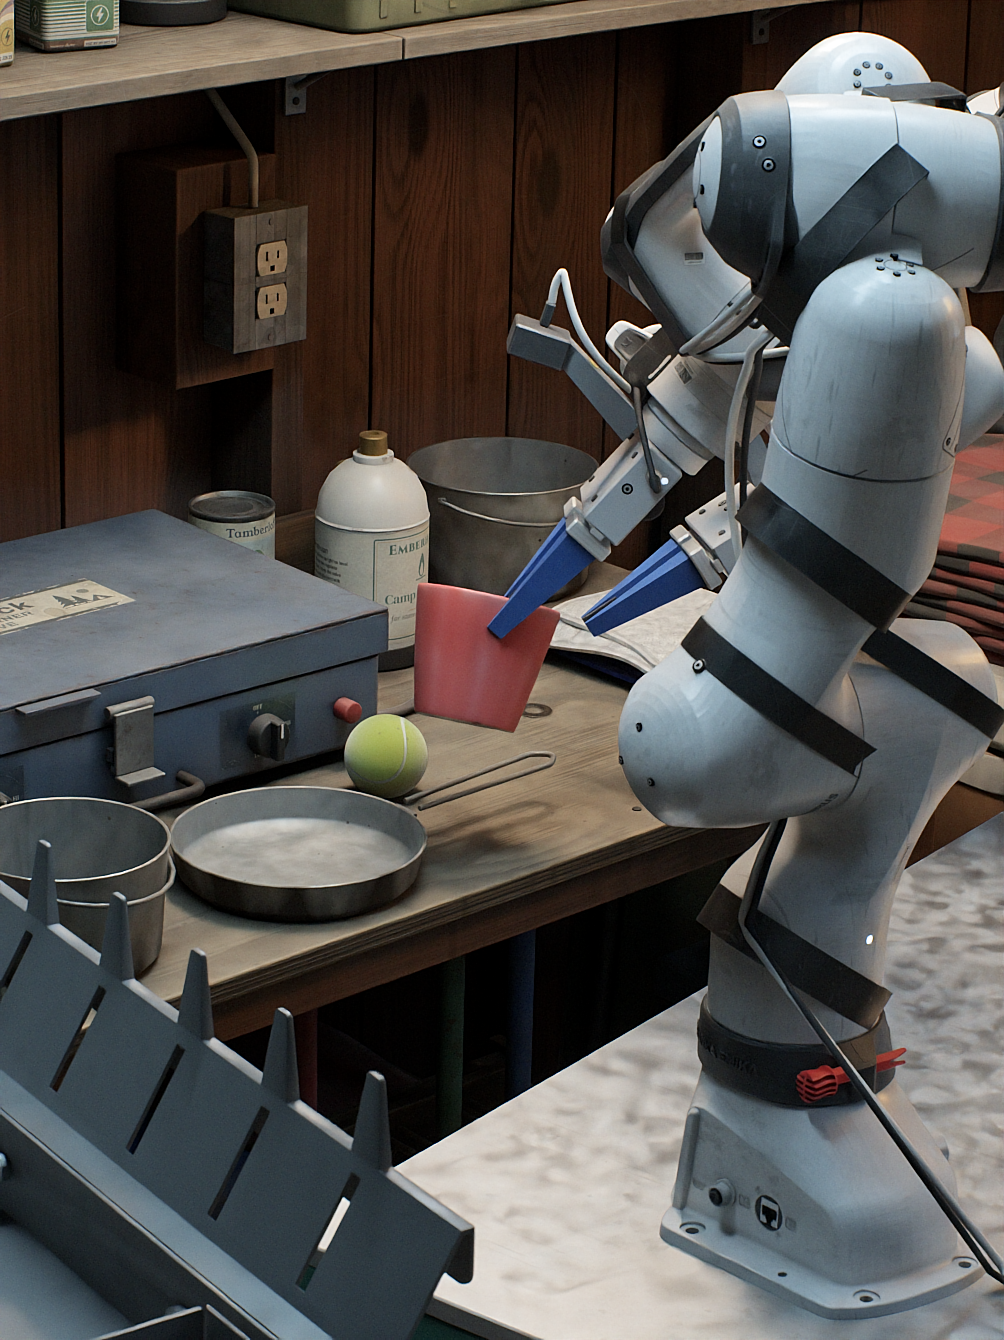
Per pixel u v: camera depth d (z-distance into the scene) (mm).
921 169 2070
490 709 2666
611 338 2636
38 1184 1814
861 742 2160
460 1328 2199
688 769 2122
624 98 3627
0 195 3121
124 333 3242
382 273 3460
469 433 3600
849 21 3830
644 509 2595
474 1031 3847
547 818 2822
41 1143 1807
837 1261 2198
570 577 2626
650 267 2489
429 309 3516
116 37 2811
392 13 2906
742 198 2072
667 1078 2489
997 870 2845
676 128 3691
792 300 2082
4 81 2682
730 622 2135
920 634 2211
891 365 2039
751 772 2130
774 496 2106
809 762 2146
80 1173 1779
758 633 2122
